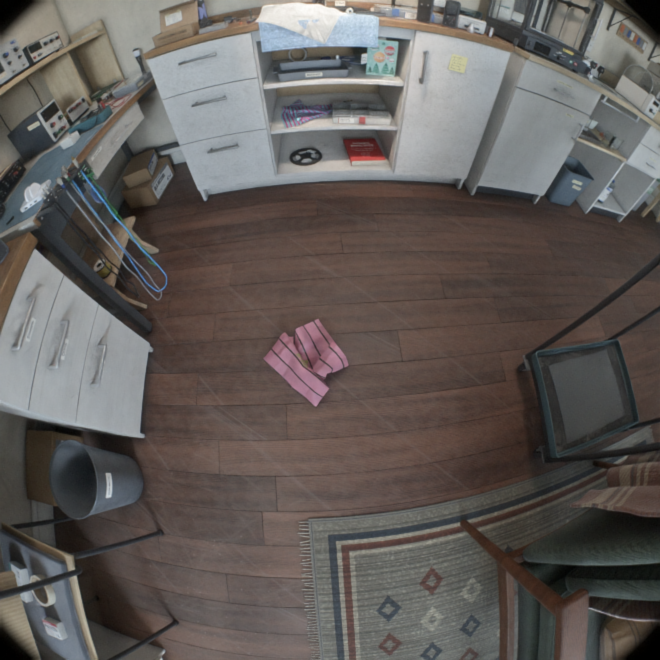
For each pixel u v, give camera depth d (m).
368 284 1.200
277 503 0.861
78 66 0.772
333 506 0.857
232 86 0.869
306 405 1.003
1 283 0.367
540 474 0.851
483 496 0.838
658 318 1.118
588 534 0.357
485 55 0.719
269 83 0.919
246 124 1.053
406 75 0.877
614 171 1.089
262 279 1.220
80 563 0.677
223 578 0.733
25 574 0.302
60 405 0.535
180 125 0.987
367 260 1.251
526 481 0.843
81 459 0.741
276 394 1.020
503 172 1.257
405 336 1.103
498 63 0.738
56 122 0.628
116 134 0.730
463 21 0.653
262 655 0.591
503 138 1.059
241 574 0.745
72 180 0.529
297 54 1.091
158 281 1.236
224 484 0.884
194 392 1.021
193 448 0.934
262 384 1.035
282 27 0.653
